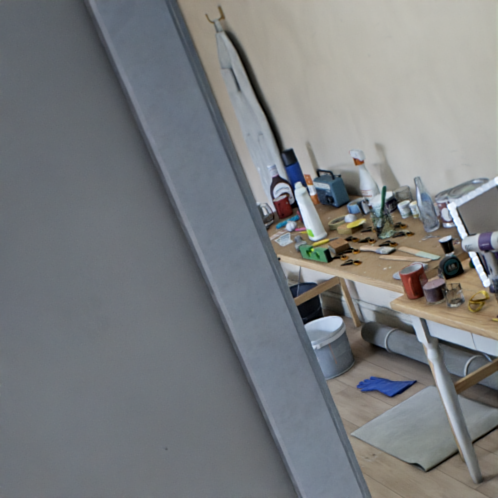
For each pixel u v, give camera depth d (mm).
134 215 774
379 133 4239
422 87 3772
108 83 739
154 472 840
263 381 839
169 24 737
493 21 3215
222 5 4984
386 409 4385
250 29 4840
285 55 4649
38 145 732
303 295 5188
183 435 841
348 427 4374
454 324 3008
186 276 804
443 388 3417
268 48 4770
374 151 4359
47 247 755
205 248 787
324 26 4192
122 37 719
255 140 5216
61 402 792
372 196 4287
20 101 719
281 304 834
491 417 3901
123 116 750
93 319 784
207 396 840
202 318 819
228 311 809
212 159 775
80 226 760
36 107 724
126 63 725
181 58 747
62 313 773
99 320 786
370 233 4072
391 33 3772
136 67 729
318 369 996
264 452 876
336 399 4673
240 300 811
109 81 739
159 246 788
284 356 846
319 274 5666
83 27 722
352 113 4360
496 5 3163
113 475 826
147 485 841
